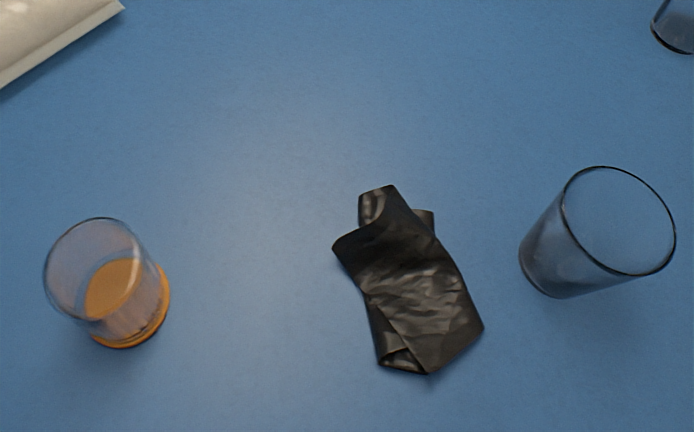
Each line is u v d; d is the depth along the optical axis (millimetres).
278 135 565
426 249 478
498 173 547
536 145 565
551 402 441
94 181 534
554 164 554
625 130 576
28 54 582
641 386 449
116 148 553
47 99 582
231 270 492
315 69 610
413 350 440
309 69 610
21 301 474
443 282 476
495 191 537
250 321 469
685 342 467
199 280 486
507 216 524
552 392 445
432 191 536
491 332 468
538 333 469
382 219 471
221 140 561
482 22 651
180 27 638
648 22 656
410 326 452
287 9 656
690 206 533
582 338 467
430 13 657
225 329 465
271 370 449
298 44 628
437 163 552
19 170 539
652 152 563
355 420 432
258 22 644
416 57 622
